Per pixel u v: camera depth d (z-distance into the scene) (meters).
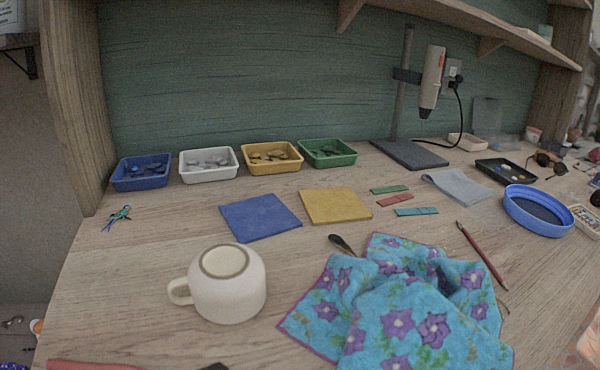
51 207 0.587
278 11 0.575
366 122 0.807
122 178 0.533
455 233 0.441
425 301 0.241
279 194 0.530
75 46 0.352
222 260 0.286
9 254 0.576
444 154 0.790
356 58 0.699
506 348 0.218
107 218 0.418
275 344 0.259
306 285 0.336
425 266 0.319
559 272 0.340
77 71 0.370
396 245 0.400
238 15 0.550
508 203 0.496
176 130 0.623
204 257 0.286
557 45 0.895
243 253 0.297
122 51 0.494
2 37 0.257
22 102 0.450
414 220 0.473
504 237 0.430
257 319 0.286
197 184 0.544
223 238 0.405
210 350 0.245
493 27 0.578
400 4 0.568
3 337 0.415
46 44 0.271
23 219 0.561
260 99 0.664
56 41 0.285
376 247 0.388
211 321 0.273
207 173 0.538
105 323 0.248
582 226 0.441
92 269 0.314
